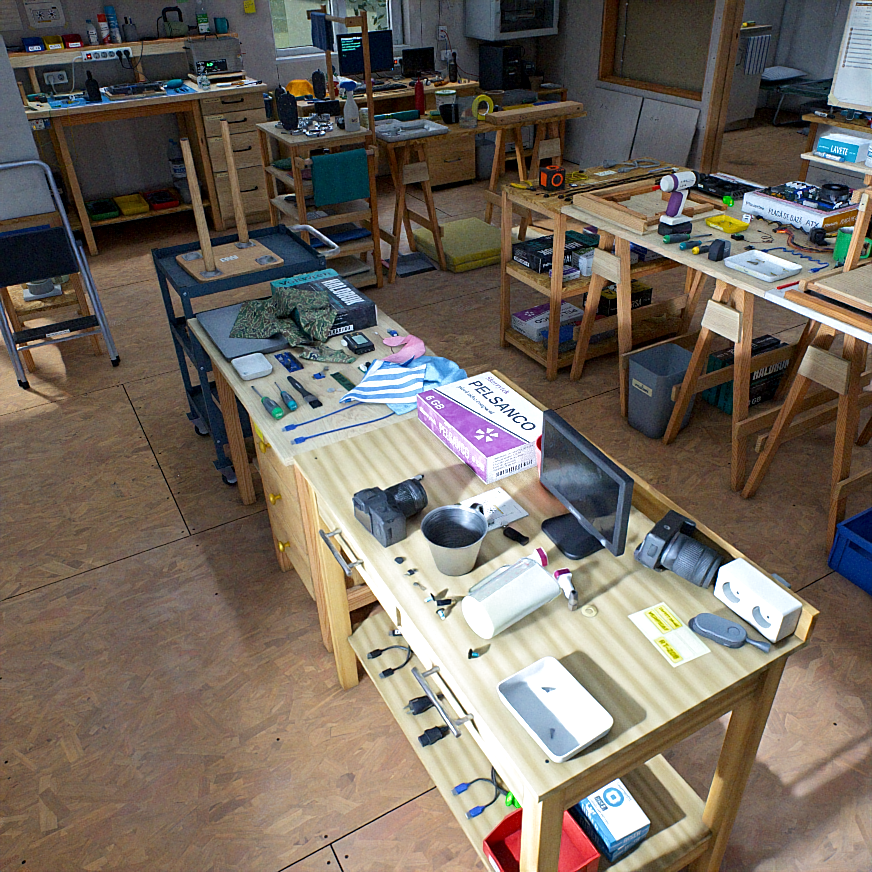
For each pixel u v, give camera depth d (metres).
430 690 1.276
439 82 5.618
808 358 2.323
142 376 3.653
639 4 5.630
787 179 6.001
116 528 2.724
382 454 1.722
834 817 1.779
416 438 1.771
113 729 2.035
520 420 1.695
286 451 1.814
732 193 2.989
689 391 2.868
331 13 5.771
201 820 1.820
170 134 5.480
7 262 3.387
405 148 4.141
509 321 3.714
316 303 2.328
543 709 1.151
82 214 4.899
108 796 1.878
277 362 2.188
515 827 1.556
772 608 1.219
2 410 3.430
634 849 1.533
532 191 3.282
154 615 2.371
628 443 3.065
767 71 7.461
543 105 4.464
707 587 1.331
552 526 1.482
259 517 2.751
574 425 3.186
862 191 2.173
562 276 3.232
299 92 5.329
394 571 1.409
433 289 4.413
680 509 1.438
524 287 4.397
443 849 1.745
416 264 4.735
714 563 1.308
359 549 1.464
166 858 1.748
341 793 1.866
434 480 1.636
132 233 5.402
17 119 3.226
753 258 2.512
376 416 1.931
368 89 3.881
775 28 7.759
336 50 5.888
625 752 1.172
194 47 4.964
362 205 4.253
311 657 2.216
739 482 2.777
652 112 5.610
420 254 4.799
